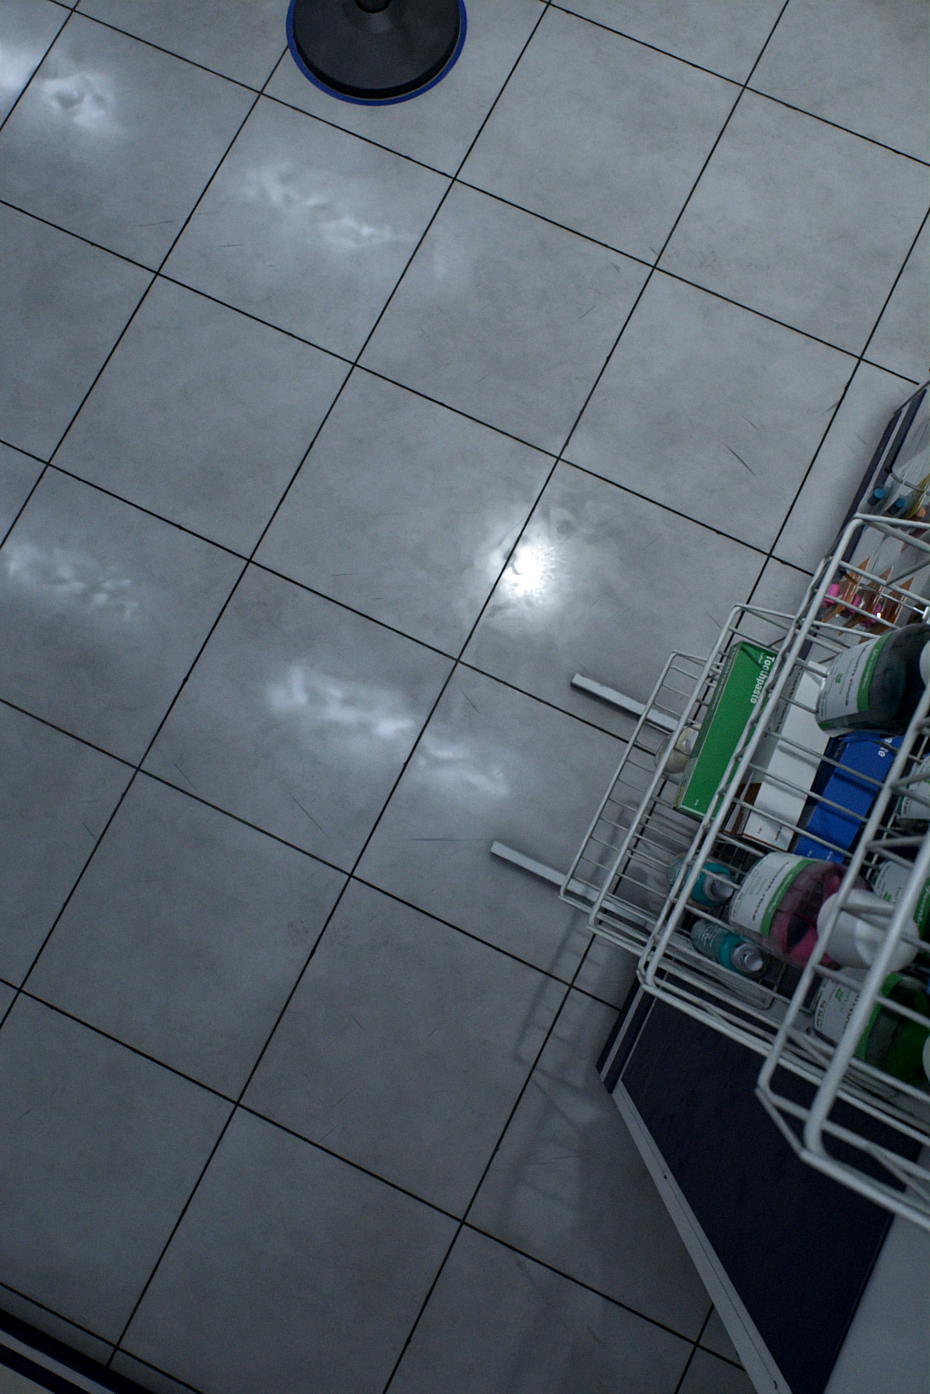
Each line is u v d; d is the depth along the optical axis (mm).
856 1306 598
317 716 1544
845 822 811
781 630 1560
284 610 1569
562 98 1693
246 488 1597
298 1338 1417
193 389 1622
